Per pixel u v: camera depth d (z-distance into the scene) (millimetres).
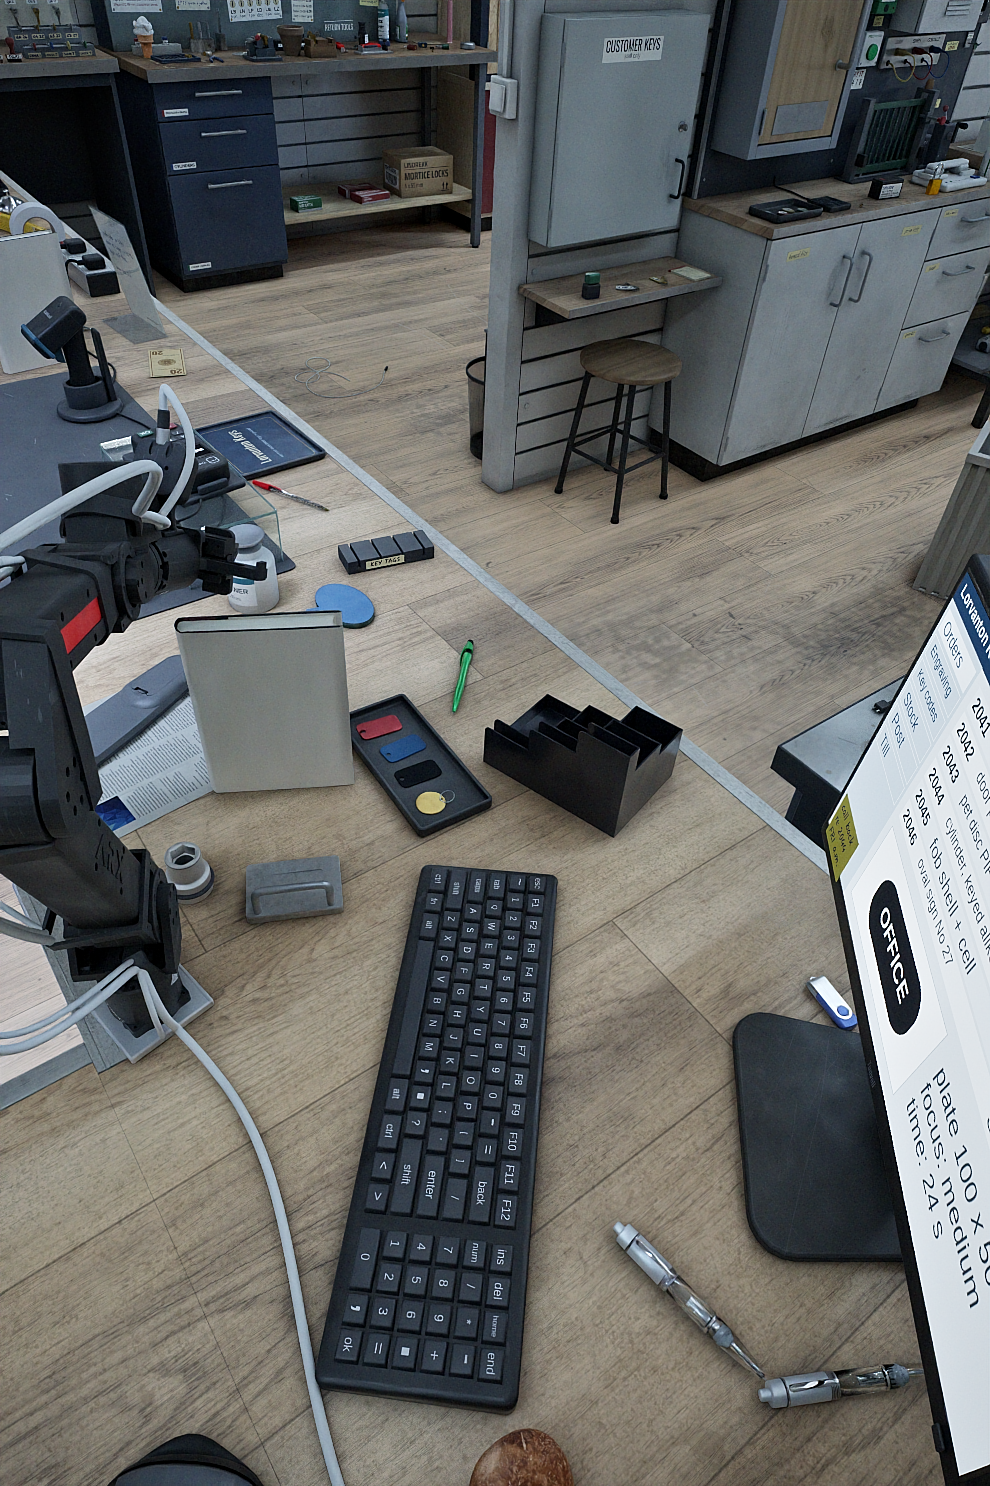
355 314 4243
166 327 1917
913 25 2837
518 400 2955
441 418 3525
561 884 938
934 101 3067
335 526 1400
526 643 1218
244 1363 632
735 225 2751
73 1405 611
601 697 1148
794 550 2973
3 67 3412
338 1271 663
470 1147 724
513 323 2768
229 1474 566
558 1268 684
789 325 2943
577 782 972
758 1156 736
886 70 2997
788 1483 600
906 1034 648
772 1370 645
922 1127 607
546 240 2565
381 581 1303
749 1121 757
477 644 1211
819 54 2616
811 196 2937
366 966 858
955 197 3053
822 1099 773
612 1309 667
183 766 1027
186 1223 693
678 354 3122
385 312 4280
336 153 4858
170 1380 623
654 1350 650
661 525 3043
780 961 885
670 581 2811
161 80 3715
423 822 982
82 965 750
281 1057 791
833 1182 725
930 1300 566
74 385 1578
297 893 902
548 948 859
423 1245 670
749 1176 725
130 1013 771
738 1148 754
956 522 2667
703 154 2762
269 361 3822
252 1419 610
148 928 721
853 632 2670
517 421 3001
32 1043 633
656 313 3082
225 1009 820
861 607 2762
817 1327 665
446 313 4309
